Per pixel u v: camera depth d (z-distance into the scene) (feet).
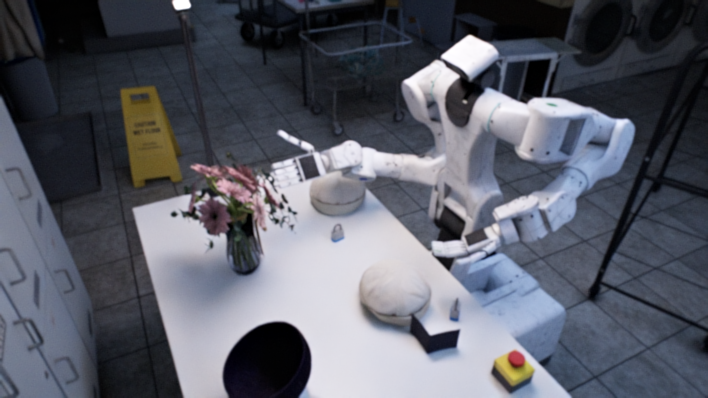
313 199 5.627
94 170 10.735
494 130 4.133
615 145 4.283
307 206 5.760
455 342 4.081
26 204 5.085
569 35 13.284
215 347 4.111
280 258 5.018
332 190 5.515
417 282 4.264
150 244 5.182
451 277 4.812
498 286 6.548
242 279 4.767
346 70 12.026
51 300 5.009
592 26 15.219
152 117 9.864
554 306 5.963
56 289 5.350
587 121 3.953
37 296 4.553
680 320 6.892
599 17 14.996
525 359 3.727
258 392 3.750
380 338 4.200
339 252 5.100
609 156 4.299
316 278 4.786
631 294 7.225
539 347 6.126
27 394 3.615
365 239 5.275
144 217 5.563
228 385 3.504
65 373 4.745
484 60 4.040
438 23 17.382
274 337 3.875
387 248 5.158
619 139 4.279
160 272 4.838
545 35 13.270
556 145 3.957
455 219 5.251
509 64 13.307
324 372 3.921
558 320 6.006
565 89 14.353
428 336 3.970
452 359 4.031
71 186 10.217
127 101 9.644
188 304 4.499
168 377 6.536
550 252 8.651
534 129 3.920
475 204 4.824
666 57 15.765
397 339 4.192
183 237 5.280
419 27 17.495
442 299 4.573
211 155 5.648
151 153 10.077
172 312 4.419
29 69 12.035
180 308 4.459
